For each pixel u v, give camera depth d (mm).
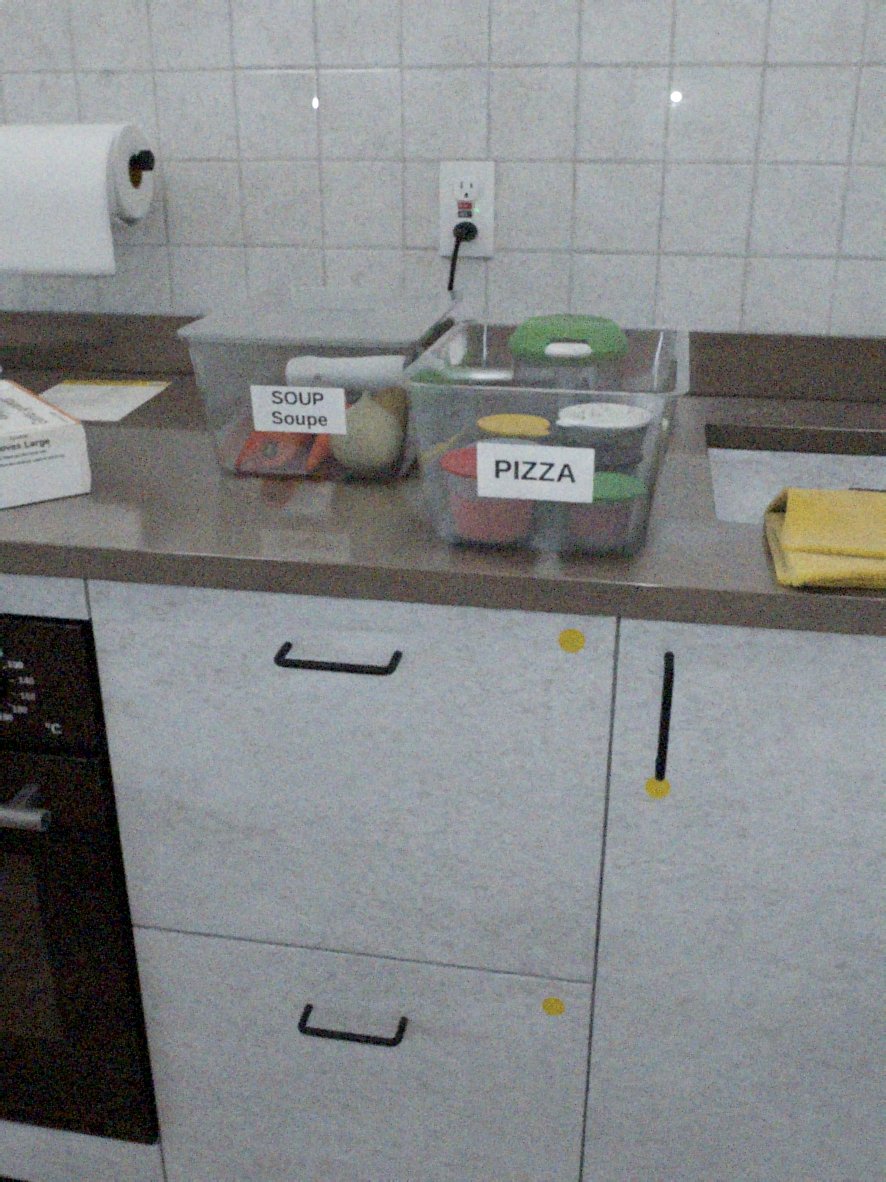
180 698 1009
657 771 910
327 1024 1124
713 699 916
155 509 1026
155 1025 1168
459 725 968
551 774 969
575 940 1031
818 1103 1052
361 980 1095
